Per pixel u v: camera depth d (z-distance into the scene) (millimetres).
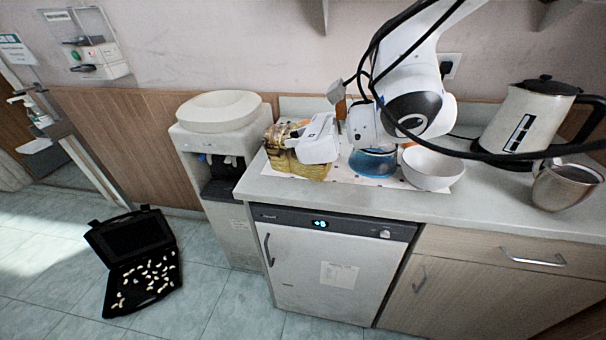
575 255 533
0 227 1725
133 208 1663
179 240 1567
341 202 571
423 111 310
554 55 708
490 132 662
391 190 599
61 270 1421
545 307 685
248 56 897
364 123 412
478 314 790
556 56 709
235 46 883
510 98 606
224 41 880
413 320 922
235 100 897
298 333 1105
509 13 669
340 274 794
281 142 591
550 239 518
